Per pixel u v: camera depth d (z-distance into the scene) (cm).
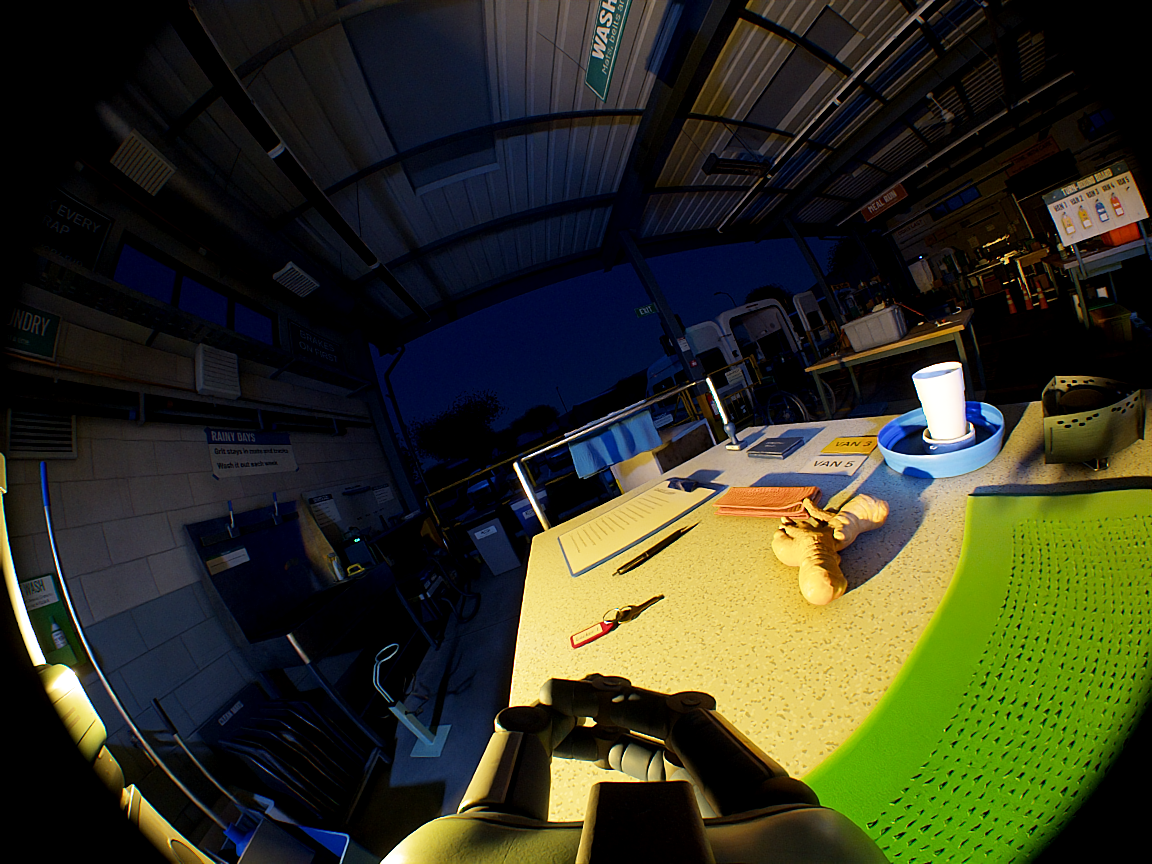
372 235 224.1
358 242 135.8
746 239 569.8
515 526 699.0
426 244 287.4
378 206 194.7
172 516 42.9
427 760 63.2
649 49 123.6
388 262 275.2
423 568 212.1
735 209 299.5
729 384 411.8
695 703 6.6
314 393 203.2
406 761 61.0
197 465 67.1
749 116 230.9
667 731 6.2
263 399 134.8
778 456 49.2
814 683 11.3
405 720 72.0
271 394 144.7
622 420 100.0
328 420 209.5
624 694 7.9
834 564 17.3
